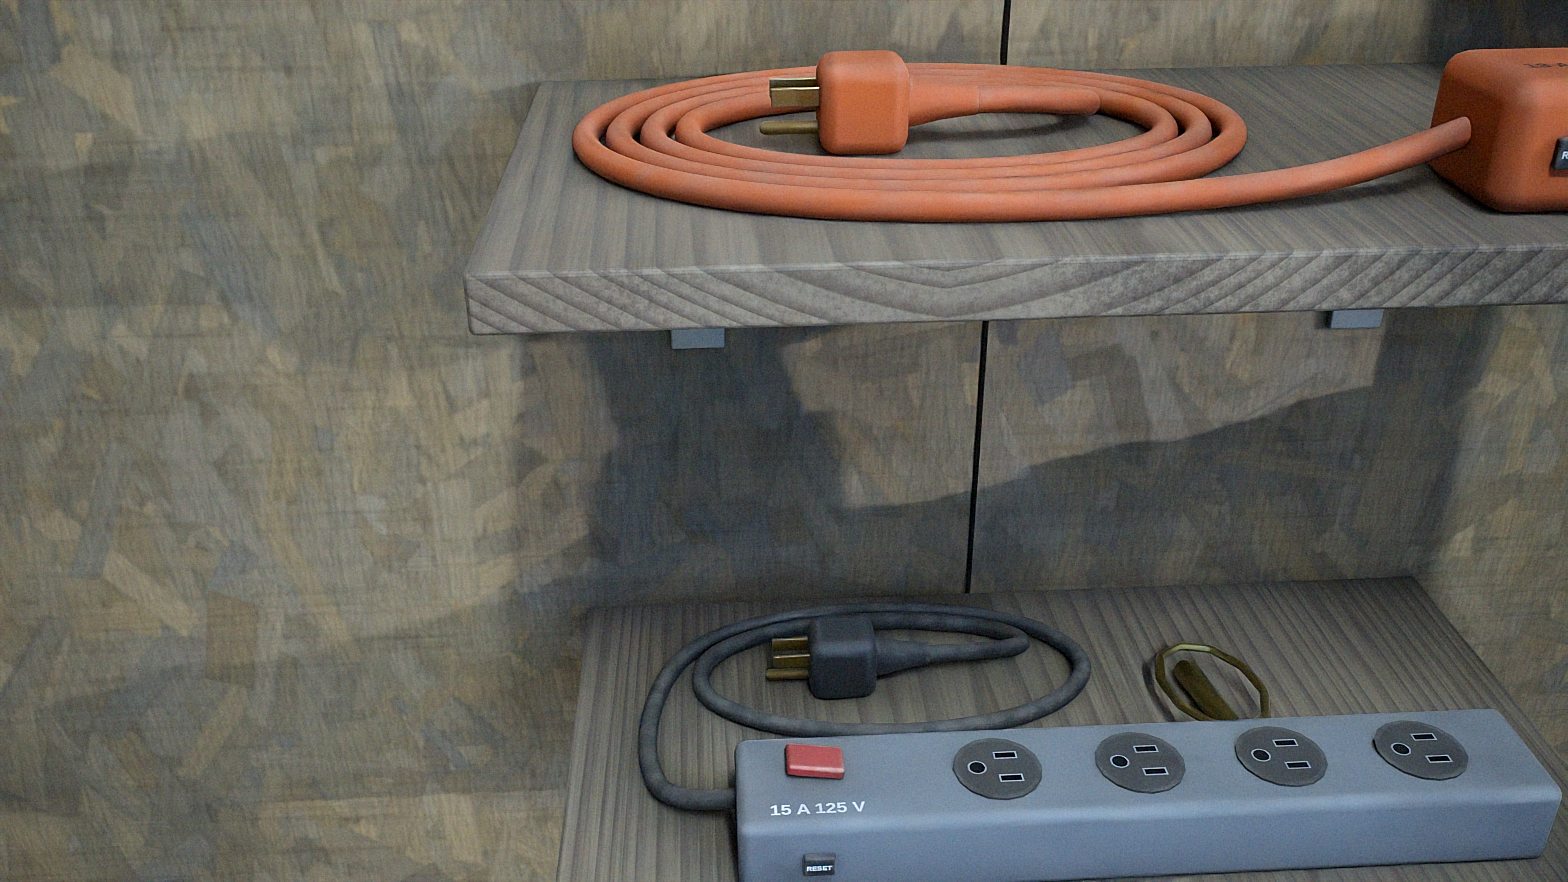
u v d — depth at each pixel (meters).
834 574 0.684
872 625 0.662
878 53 0.462
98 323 0.601
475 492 0.651
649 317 0.382
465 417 0.632
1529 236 0.392
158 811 0.732
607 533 0.666
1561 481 0.682
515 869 0.766
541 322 0.381
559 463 0.646
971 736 0.543
